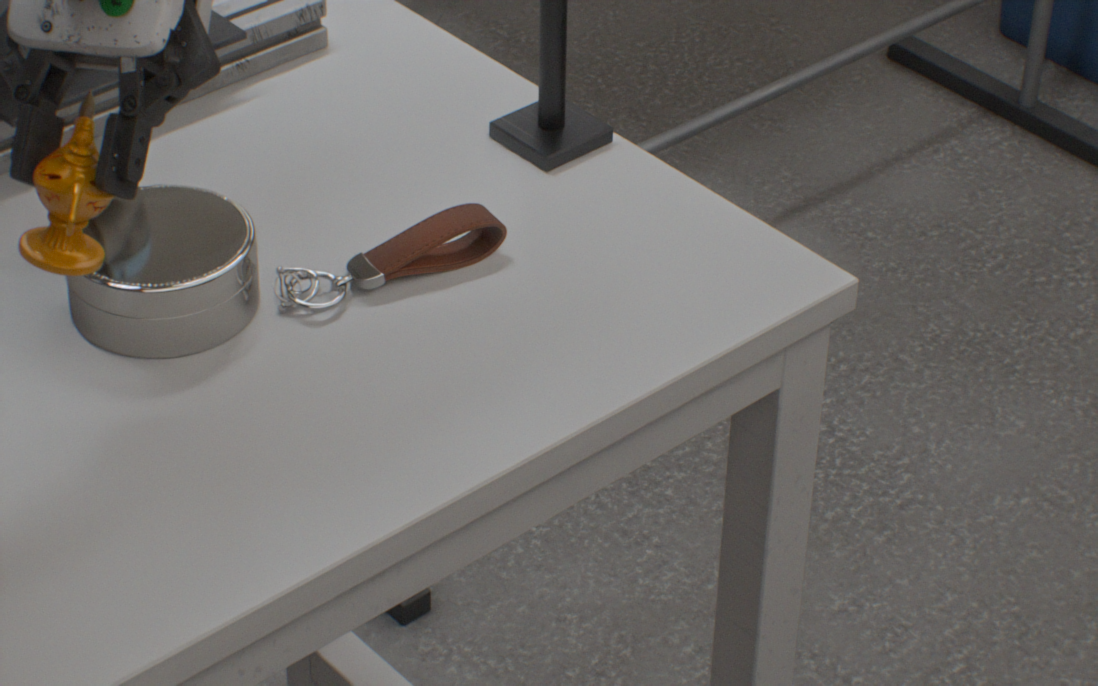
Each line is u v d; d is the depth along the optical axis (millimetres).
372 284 1394
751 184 3180
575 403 1322
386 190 1497
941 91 3391
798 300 1407
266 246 1444
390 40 1655
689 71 3424
